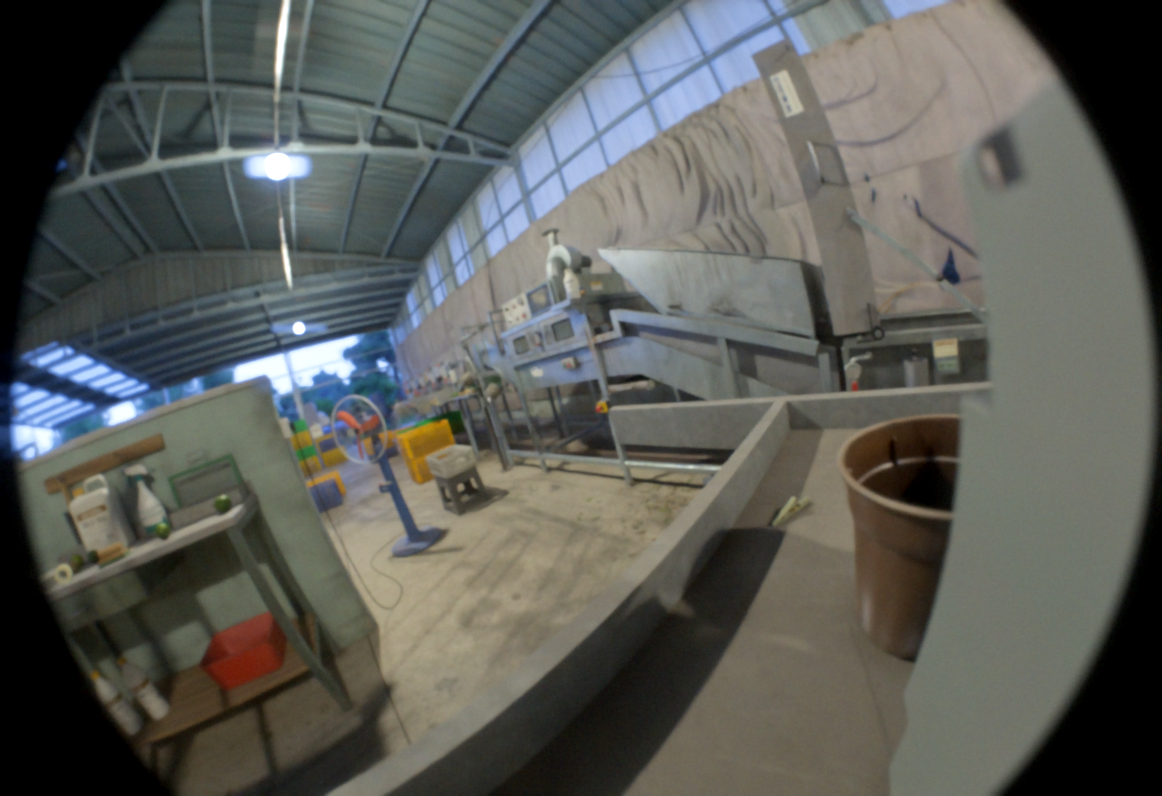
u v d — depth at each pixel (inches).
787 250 90.28
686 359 67.50
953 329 31.95
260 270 197.25
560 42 103.60
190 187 106.37
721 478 17.12
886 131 58.49
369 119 122.13
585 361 88.57
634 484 89.24
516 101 135.57
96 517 18.02
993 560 2.44
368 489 157.41
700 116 95.80
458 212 224.27
